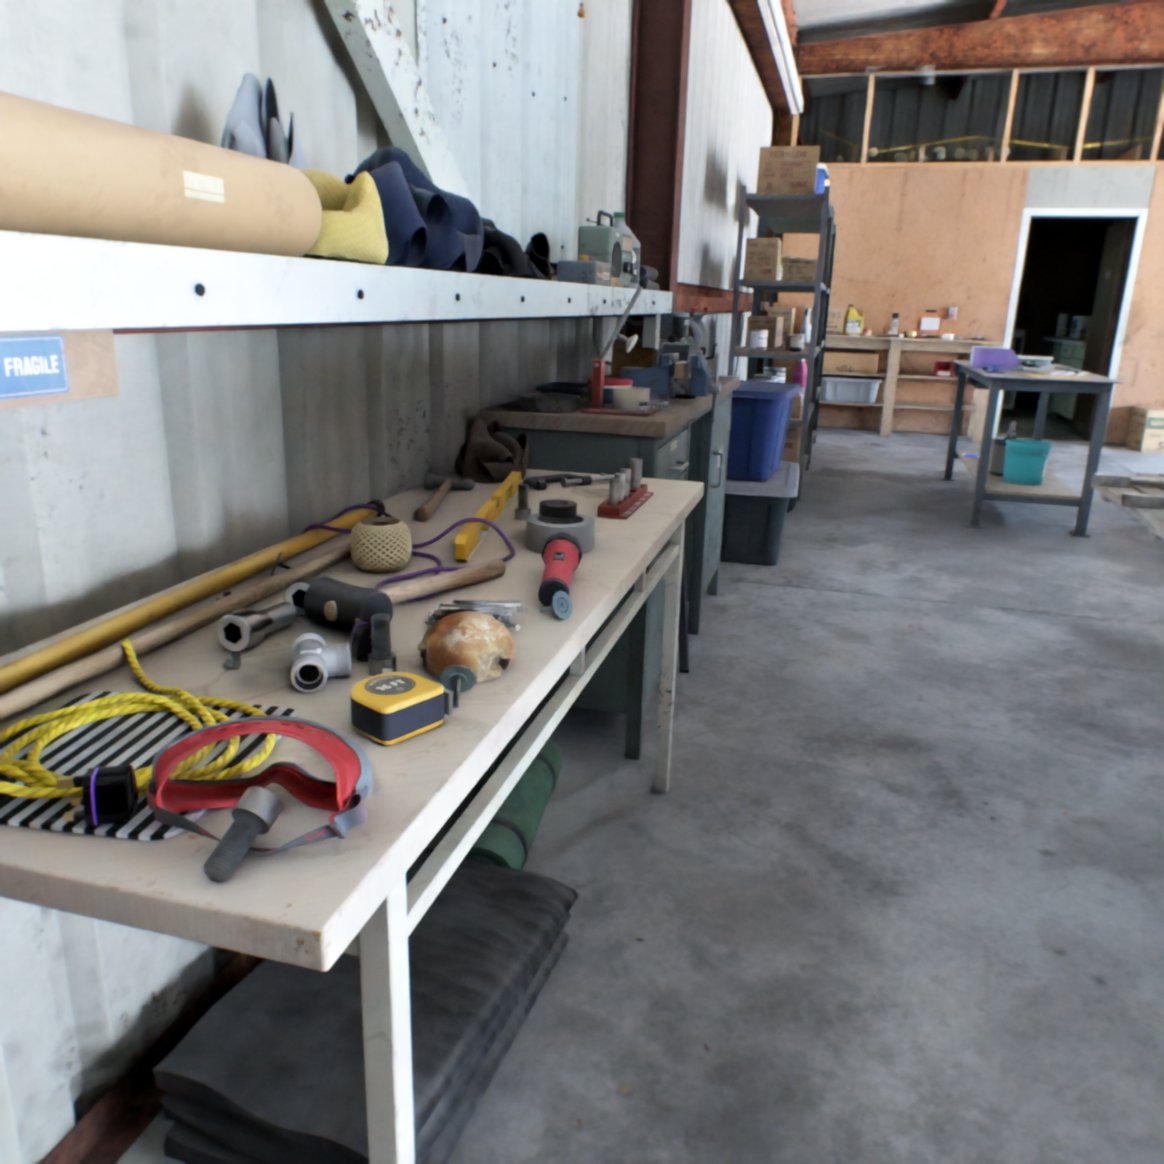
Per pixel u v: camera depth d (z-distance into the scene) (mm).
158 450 1313
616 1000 1631
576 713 2759
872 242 8924
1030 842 2155
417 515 1696
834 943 1793
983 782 2424
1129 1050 1553
